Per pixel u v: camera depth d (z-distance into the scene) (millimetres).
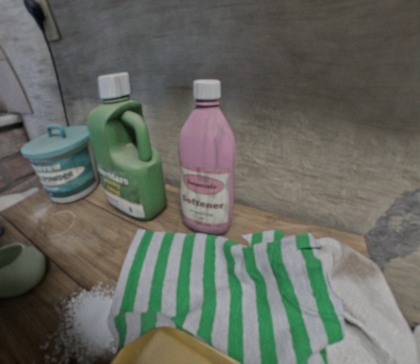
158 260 317
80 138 404
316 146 329
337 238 342
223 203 324
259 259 258
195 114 271
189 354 195
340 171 327
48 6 423
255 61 305
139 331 174
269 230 374
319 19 235
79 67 482
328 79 268
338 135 301
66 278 275
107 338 208
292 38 262
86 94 520
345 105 274
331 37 239
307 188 374
